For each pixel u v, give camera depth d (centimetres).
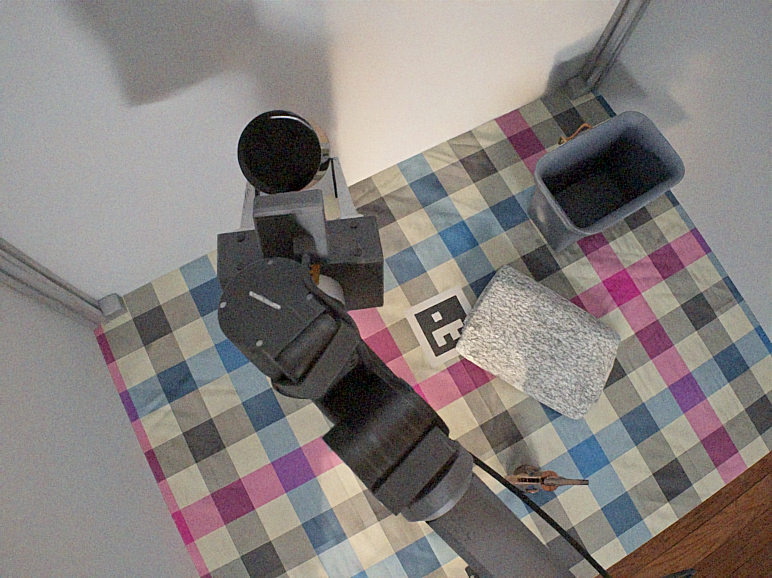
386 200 93.2
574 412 82.0
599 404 85.4
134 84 51.1
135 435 81.2
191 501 79.4
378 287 42.8
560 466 82.7
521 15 72.9
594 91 100.8
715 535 154.7
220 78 56.4
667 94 85.9
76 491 55.8
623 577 151.1
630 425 84.7
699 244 93.3
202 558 77.3
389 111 78.9
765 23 64.5
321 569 77.6
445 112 87.3
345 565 77.9
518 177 95.3
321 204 34.3
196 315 86.8
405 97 77.6
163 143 60.8
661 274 91.6
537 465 82.6
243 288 33.2
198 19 48.2
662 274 91.6
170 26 47.3
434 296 89.0
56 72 45.1
